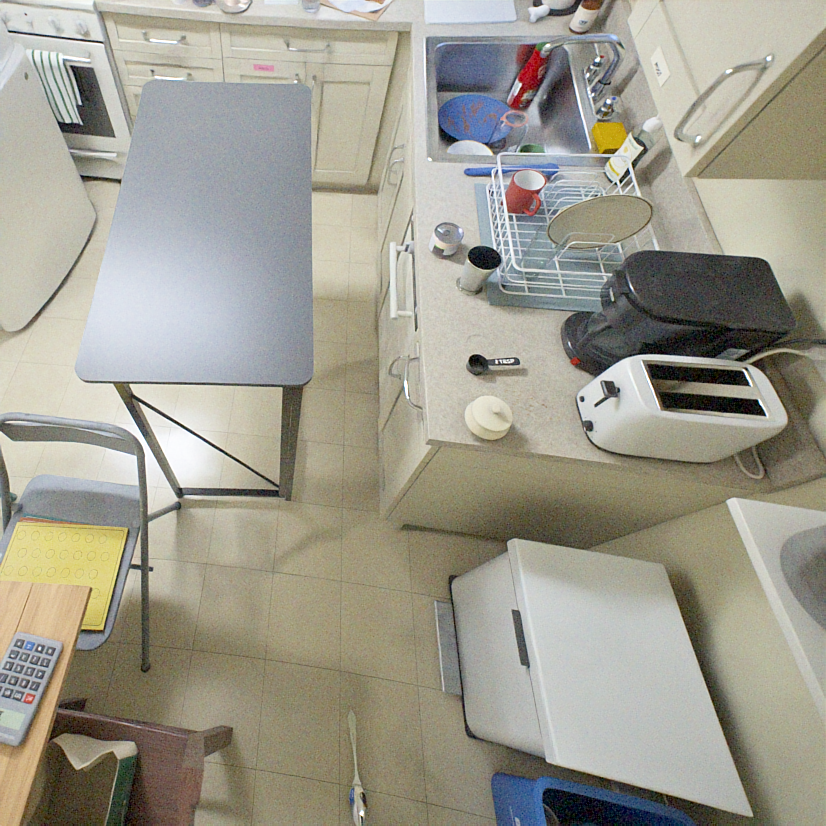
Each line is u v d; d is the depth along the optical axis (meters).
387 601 1.857
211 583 1.885
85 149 2.735
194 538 1.959
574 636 1.273
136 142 1.518
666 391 1.068
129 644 1.804
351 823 1.602
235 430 2.168
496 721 1.473
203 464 2.097
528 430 1.217
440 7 2.095
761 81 0.860
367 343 2.382
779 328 1.056
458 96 2.092
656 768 1.172
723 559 1.301
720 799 1.157
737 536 1.267
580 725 1.198
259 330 1.186
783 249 1.210
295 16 2.104
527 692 1.303
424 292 1.418
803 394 1.142
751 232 1.288
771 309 1.073
